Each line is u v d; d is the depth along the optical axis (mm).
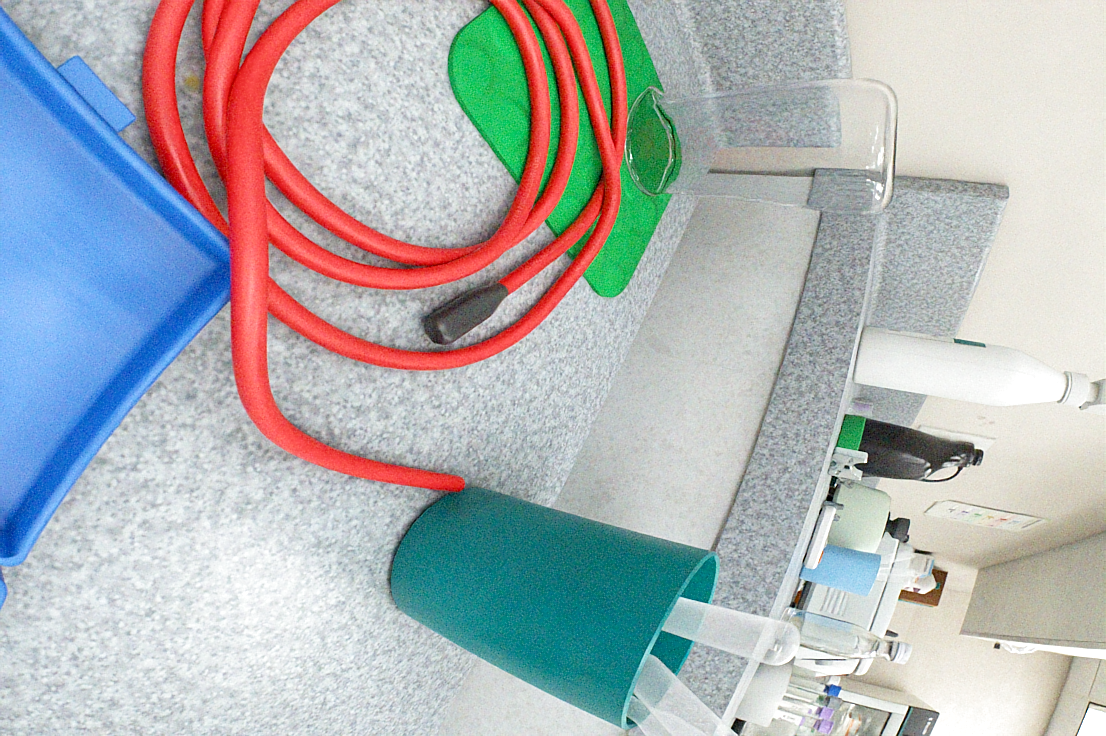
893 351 372
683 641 190
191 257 94
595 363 281
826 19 246
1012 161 296
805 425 292
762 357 329
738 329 347
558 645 141
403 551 179
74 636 88
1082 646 767
